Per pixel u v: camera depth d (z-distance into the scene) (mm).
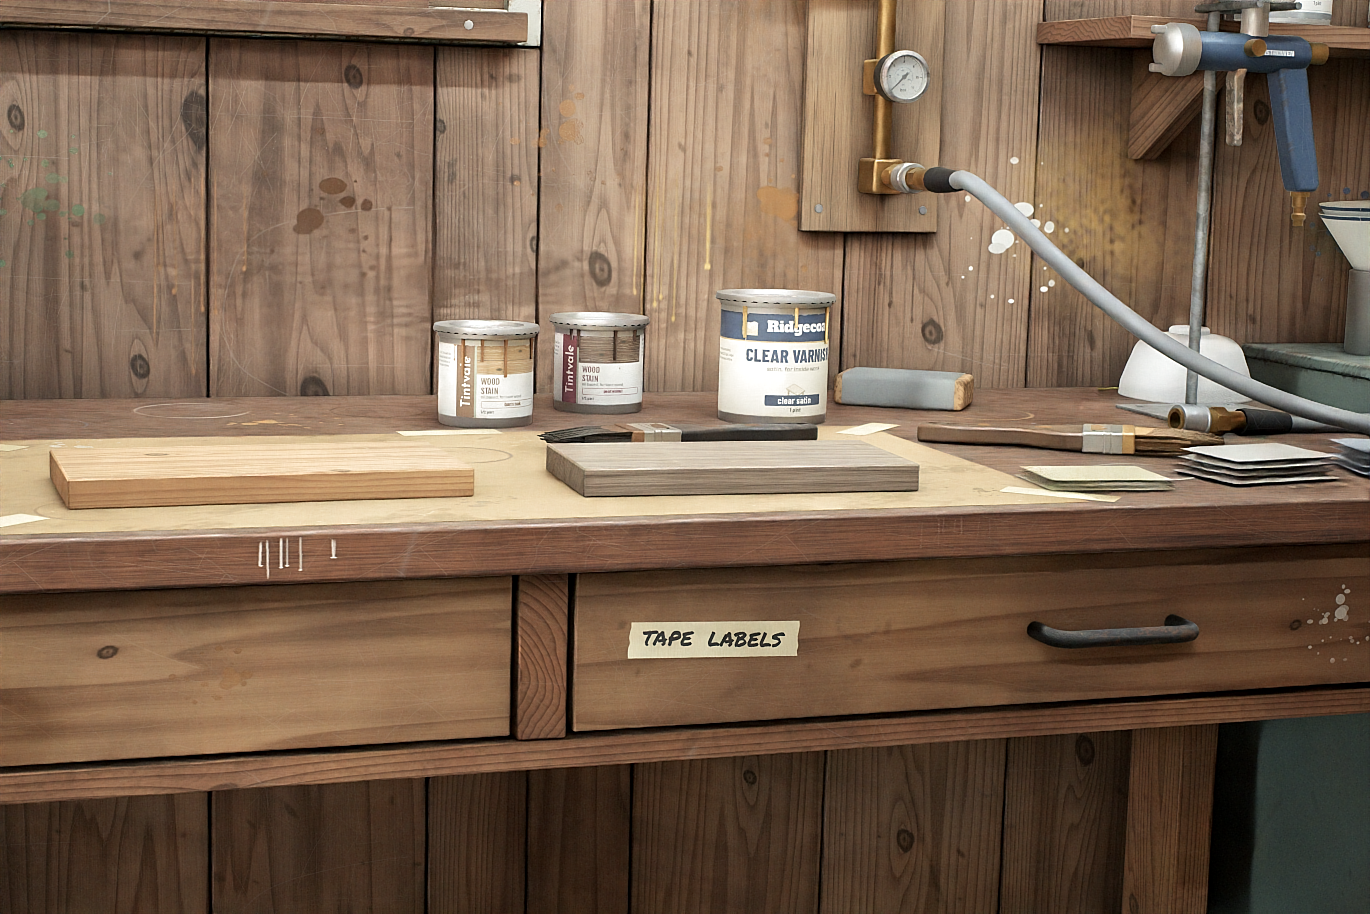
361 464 1348
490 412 1656
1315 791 2006
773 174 1939
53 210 1751
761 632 1353
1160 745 2054
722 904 2027
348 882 1910
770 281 1953
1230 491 1455
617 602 1321
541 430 1656
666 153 1905
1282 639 1475
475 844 1942
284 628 1259
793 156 1943
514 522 1269
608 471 1360
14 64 1726
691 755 1352
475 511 1299
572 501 1343
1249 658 1469
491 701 1305
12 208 1741
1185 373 1941
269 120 1794
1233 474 1477
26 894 1823
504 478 1424
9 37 1722
